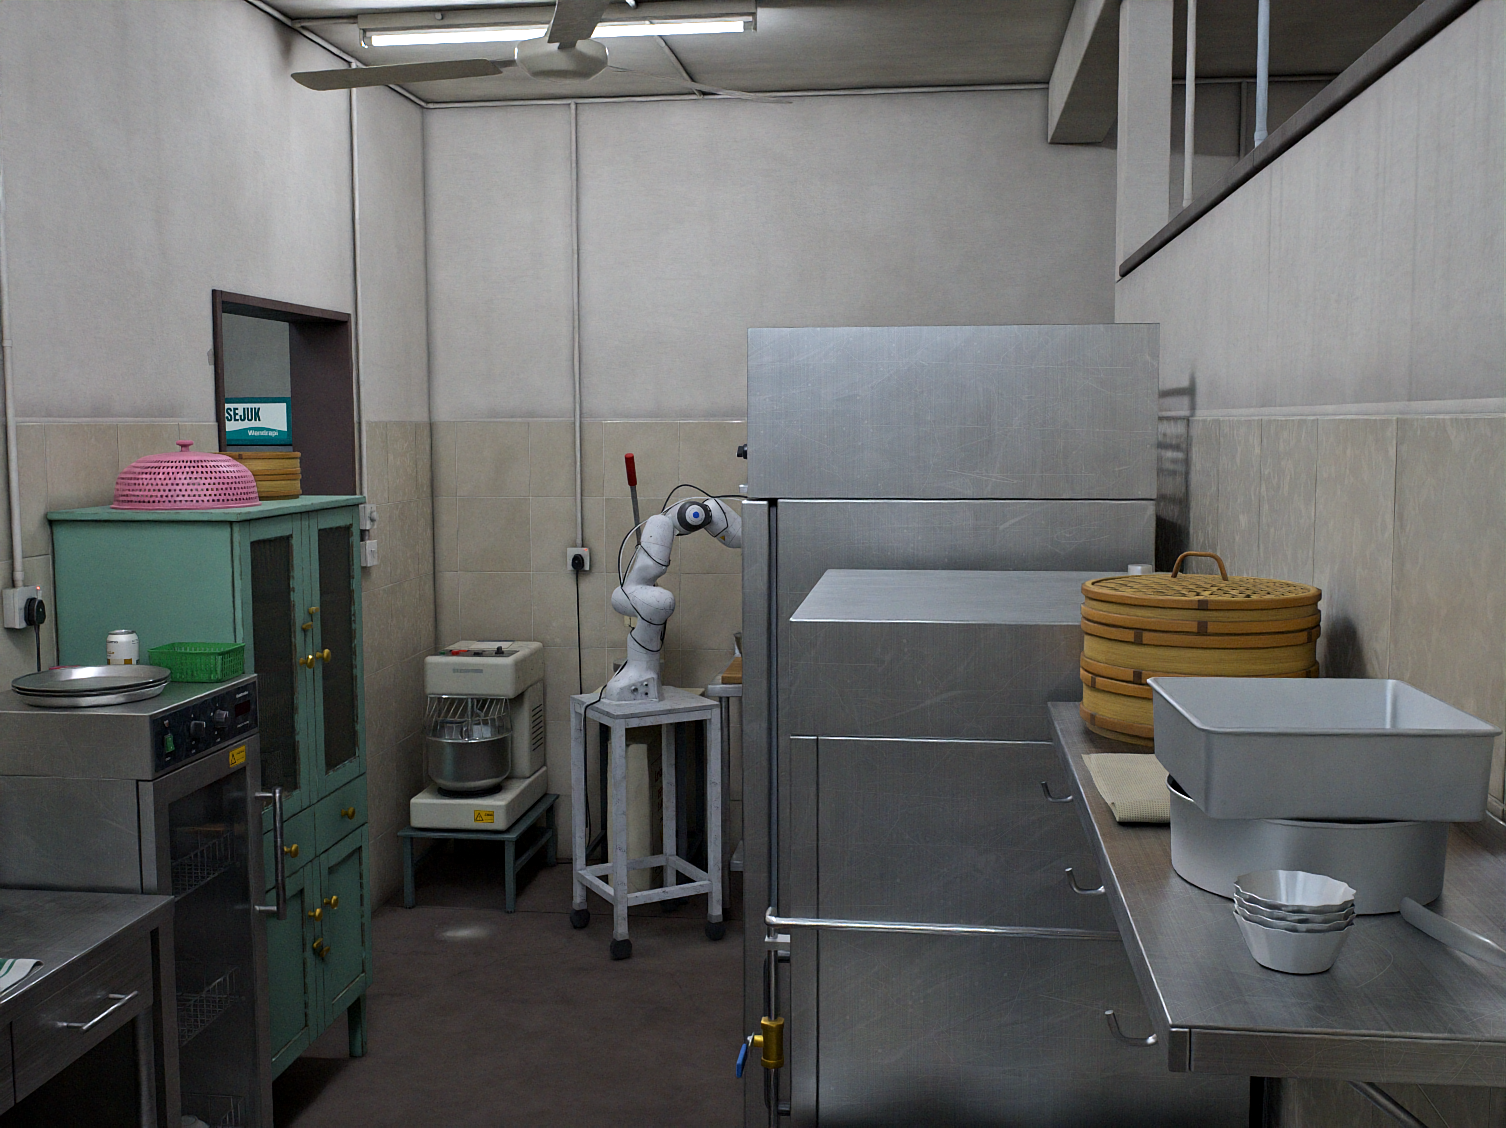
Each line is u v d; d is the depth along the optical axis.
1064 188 5.503
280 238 4.544
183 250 3.962
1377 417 1.465
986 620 1.828
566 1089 3.905
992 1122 1.881
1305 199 1.782
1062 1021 1.858
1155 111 3.530
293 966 3.624
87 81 3.508
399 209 5.541
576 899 5.134
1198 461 2.476
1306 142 1.778
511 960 4.844
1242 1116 1.840
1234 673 1.488
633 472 5.351
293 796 3.600
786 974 2.696
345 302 5.045
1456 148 1.259
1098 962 1.845
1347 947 0.942
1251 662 1.488
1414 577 1.345
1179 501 2.668
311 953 3.709
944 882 1.861
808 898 1.885
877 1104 1.898
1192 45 3.351
